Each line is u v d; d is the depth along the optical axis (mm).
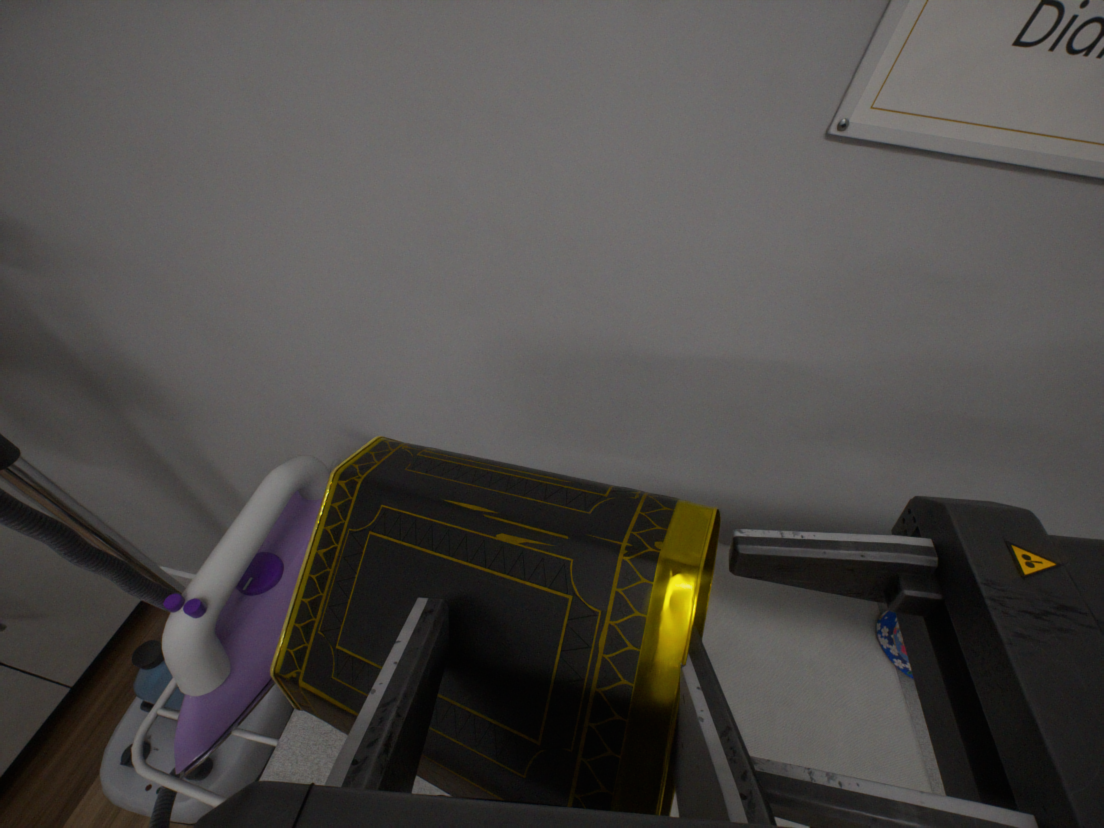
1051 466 410
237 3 280
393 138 319
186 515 918
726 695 460
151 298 483
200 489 813
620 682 120
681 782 108
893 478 459
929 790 423
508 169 319
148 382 599
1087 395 355
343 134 323
